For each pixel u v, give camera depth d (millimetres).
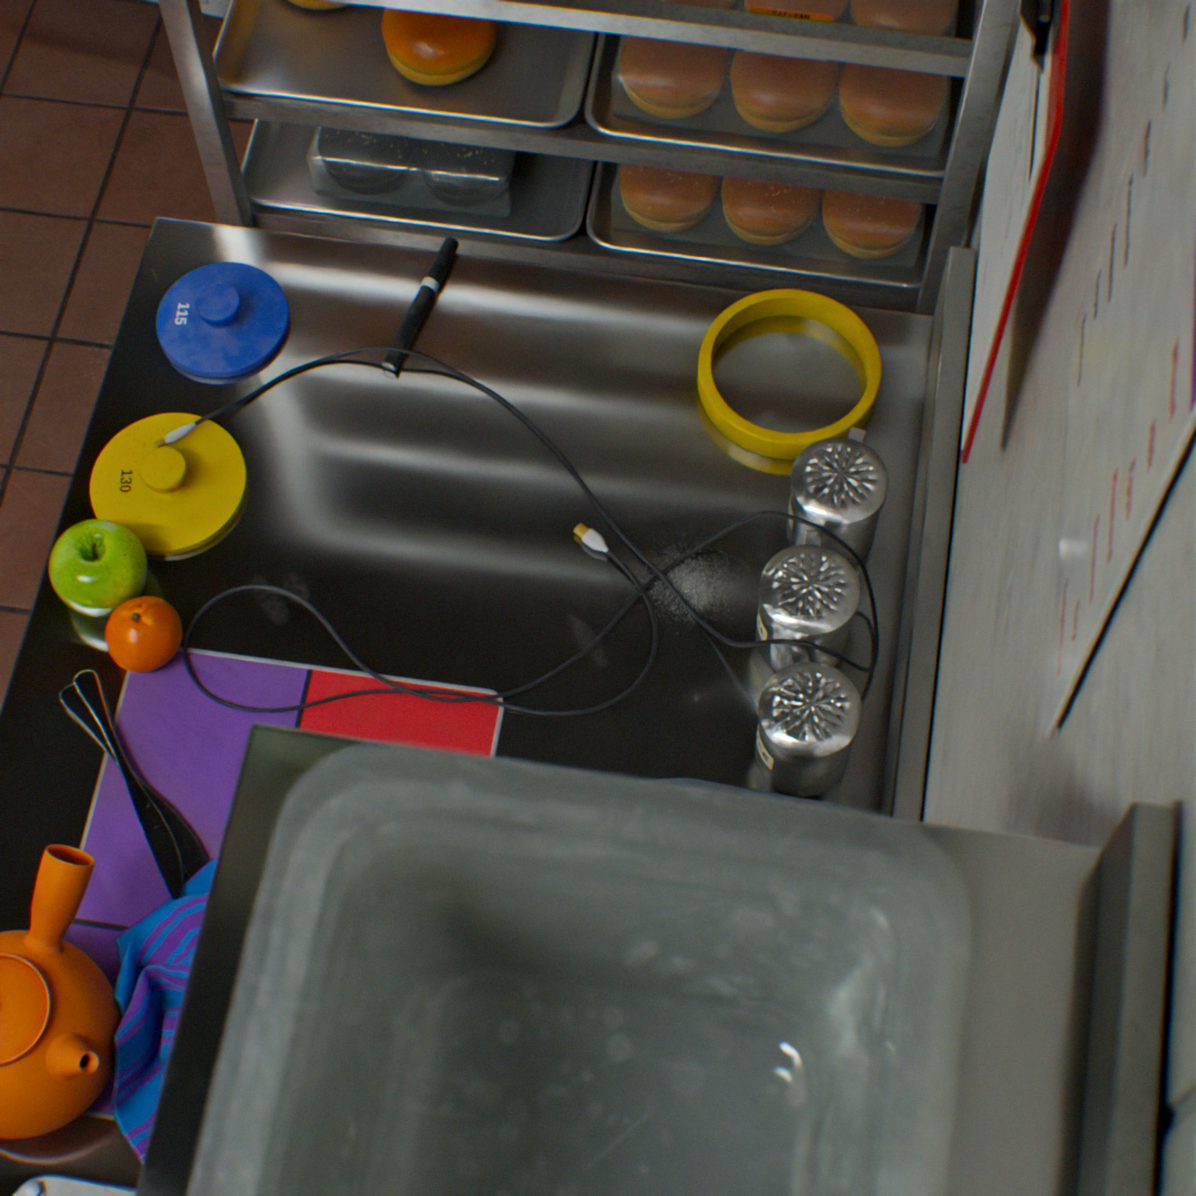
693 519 1692
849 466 1602
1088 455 869
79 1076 1425
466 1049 616
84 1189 1445
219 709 1621
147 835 1563
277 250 1813
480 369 1756
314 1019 620
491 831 646
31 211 2947
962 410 1645
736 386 1746
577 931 631
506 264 1803
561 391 1746
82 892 1444
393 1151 603
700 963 627
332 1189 598
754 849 642
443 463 1717
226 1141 604
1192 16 746
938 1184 597
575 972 626
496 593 1664
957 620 1433
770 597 1558
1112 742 747
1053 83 1008
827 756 1511
